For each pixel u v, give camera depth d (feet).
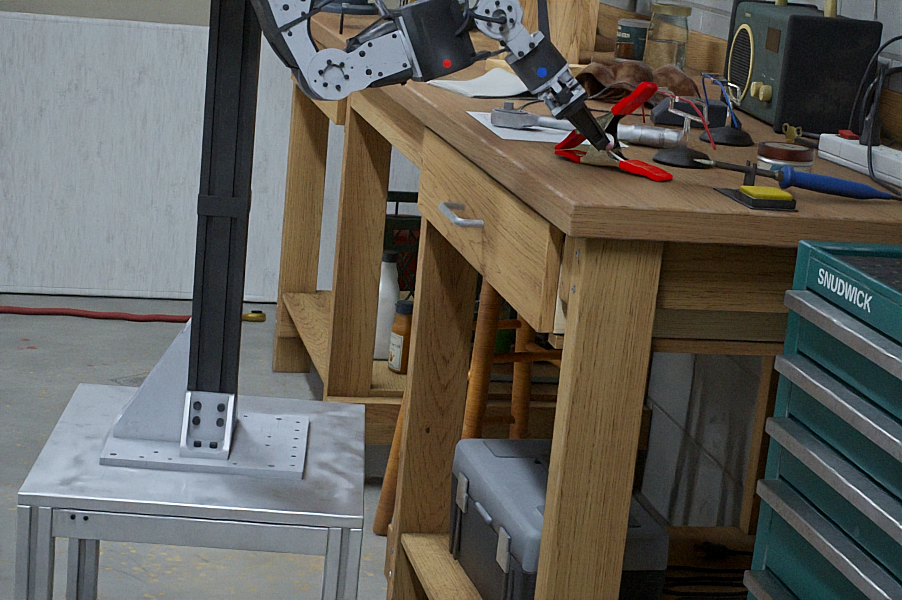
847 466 5.484
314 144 13.489
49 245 15.467
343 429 7.740
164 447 7.184
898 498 5.227
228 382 7.216
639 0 12.327
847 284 5.554
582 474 6.273
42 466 6.925
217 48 6.904
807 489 5.783
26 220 15.398
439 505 8.979
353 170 10.984
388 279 12.001
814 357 5.770
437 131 8.020
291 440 7.424
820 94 8.236
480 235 7.264
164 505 6.666
